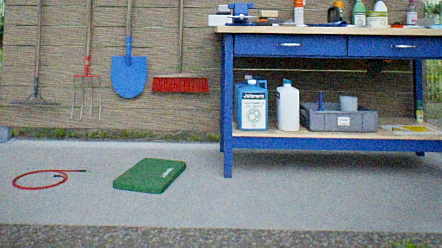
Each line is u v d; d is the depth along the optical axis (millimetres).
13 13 2977
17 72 2938
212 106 2899
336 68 2912
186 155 2680
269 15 2829
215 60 2928
